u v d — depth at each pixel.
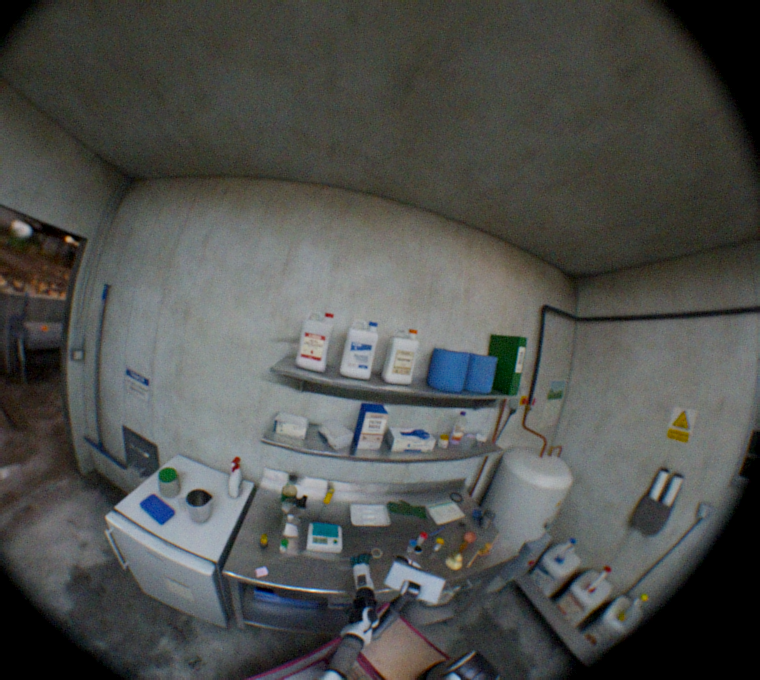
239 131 0.675
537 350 1.048
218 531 0.469
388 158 0.774
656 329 0.469
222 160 0.878
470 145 0.572
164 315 0.925
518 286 1.117
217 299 0.964
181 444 0.853
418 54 0.308
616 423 0.588
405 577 0.237
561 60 0.154
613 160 0.292
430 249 1.080
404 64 0.348
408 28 0.241
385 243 1.061
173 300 0.939
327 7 0.208
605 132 0.238
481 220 1.025
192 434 0.870
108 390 0.822
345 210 1.063
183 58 0.287
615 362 0.732
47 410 0.732
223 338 0.948
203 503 0.559
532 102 0.309
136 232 0.948
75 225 0.637
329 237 1.041
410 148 0.684
